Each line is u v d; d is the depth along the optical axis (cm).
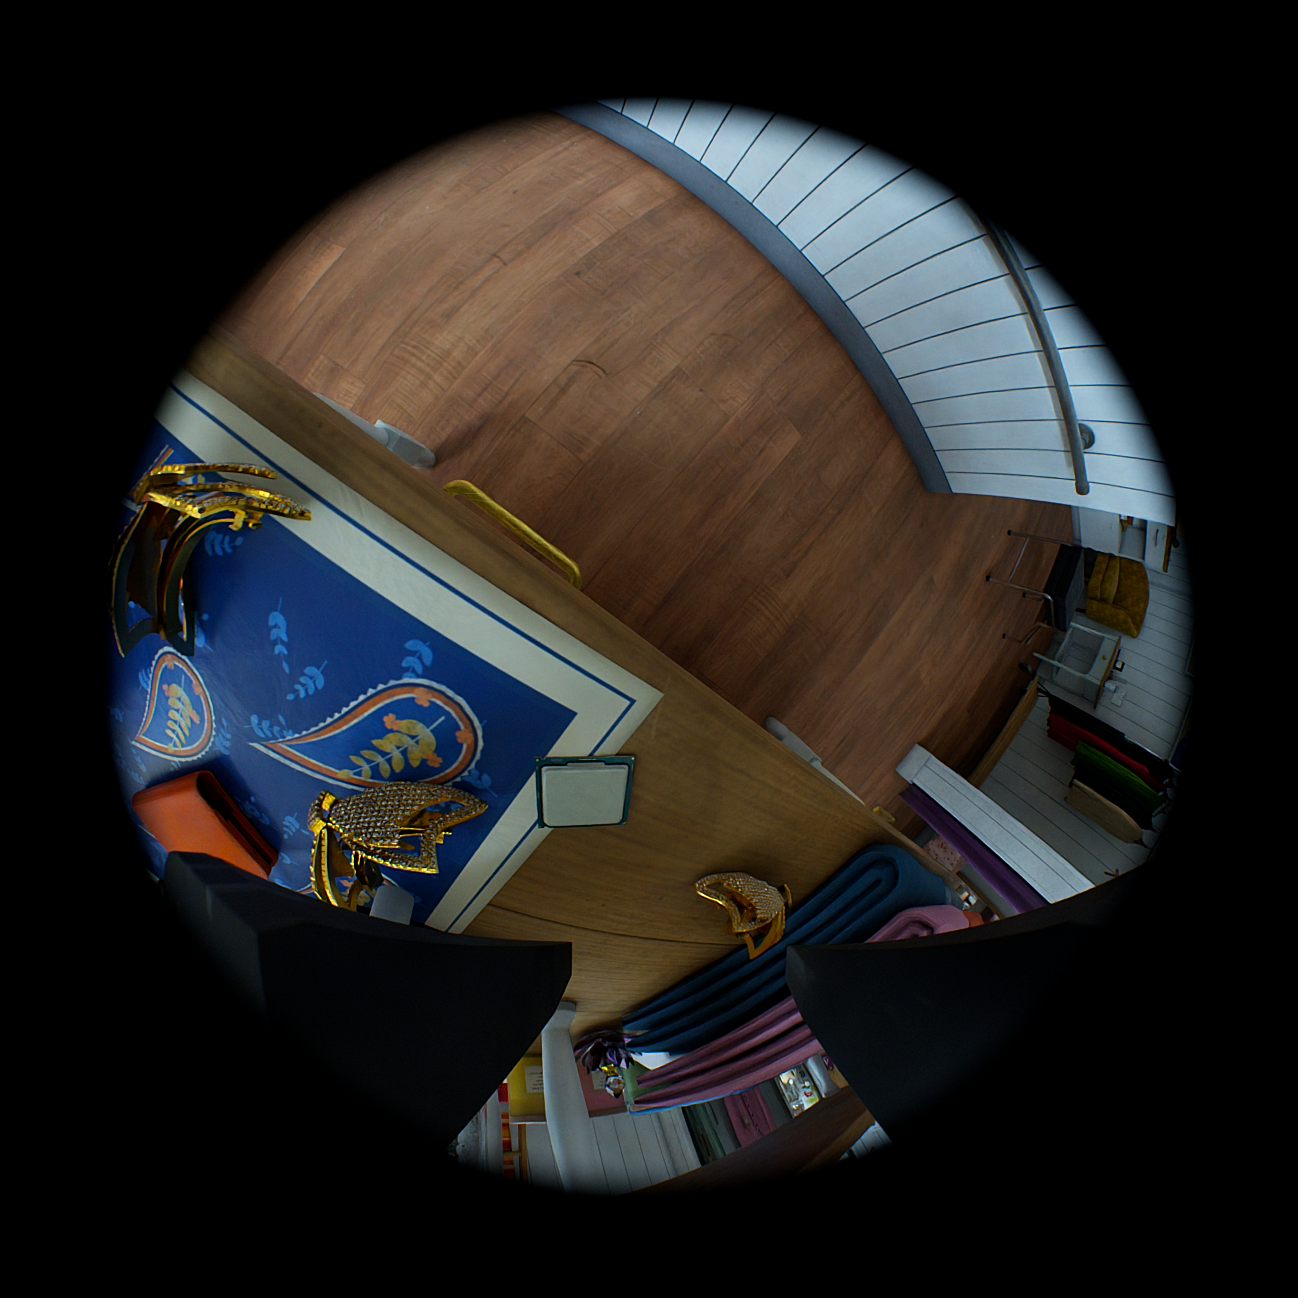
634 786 13.7
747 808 16.0
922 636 128.1
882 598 114.0
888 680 130.7
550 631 10.6
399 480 7.9
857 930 18.7
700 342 70.9
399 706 10.1
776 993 19.3
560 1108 12.7
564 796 12.5
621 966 20.3
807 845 19.2
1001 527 122.5
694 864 16.8
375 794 9.4
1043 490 59.2
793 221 47.0
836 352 78.1
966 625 136.5
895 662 128.2
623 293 62.1
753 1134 96.2
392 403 59.1
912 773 149.9
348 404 55.5
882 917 18.6
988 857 103.7
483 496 18.6
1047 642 185.6
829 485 93.4
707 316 68.3
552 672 11.1
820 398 82.8
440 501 8.7
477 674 10.5
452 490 17.9
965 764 195.3
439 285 50.3
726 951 23.4
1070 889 61.2
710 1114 111.6
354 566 8.3
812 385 80.9
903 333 58.7
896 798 173.8
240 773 8.9
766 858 18.4
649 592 92.2
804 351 76.5
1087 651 153.8
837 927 19.6
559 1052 17.4
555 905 15.6
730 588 97.5
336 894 8.2
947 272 35.0
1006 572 134.9
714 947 22.4
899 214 29.7
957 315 42.6
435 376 59.8
